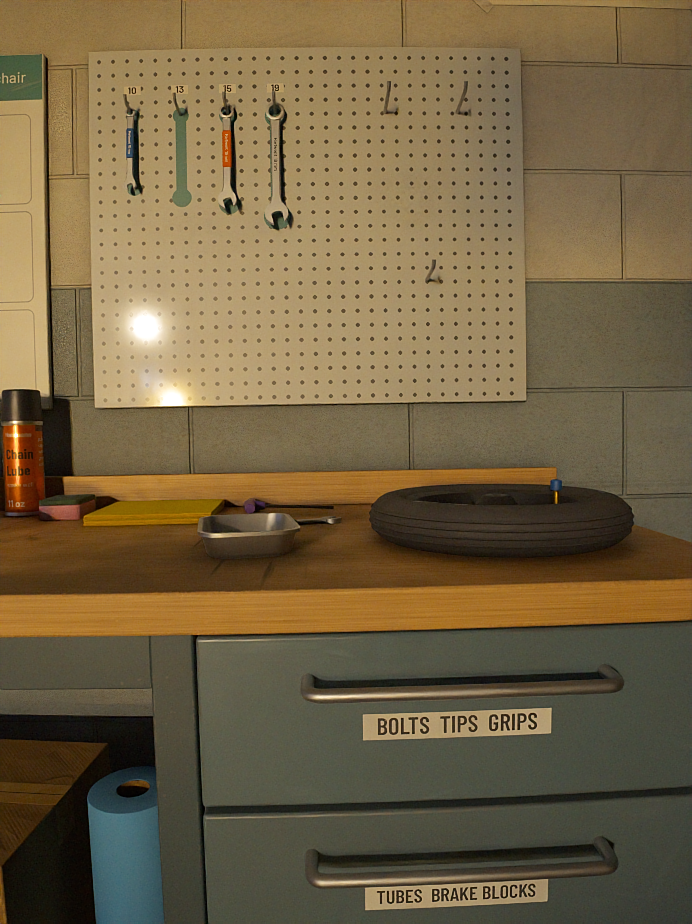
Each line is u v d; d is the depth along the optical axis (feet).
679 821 1.889
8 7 3.651
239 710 1.840
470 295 3.752
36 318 3.700
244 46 3.697
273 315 3.731
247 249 3.709
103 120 3.653
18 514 3.425
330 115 3.683
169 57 3.644
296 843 1.863
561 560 2.086
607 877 1.892
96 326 3.710
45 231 3.682
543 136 3.763
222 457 3.812
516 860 1.882
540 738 1.865
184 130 3.667
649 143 3.780
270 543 2.207
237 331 3.731
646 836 1.889
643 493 3.882
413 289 3.743
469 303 3.755
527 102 3.751
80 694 3.861
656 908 1.902
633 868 1.893
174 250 3.700
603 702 1.864
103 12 3.667
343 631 1.779
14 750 3.165
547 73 3.745
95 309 3.705
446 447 3.840
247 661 1.833
